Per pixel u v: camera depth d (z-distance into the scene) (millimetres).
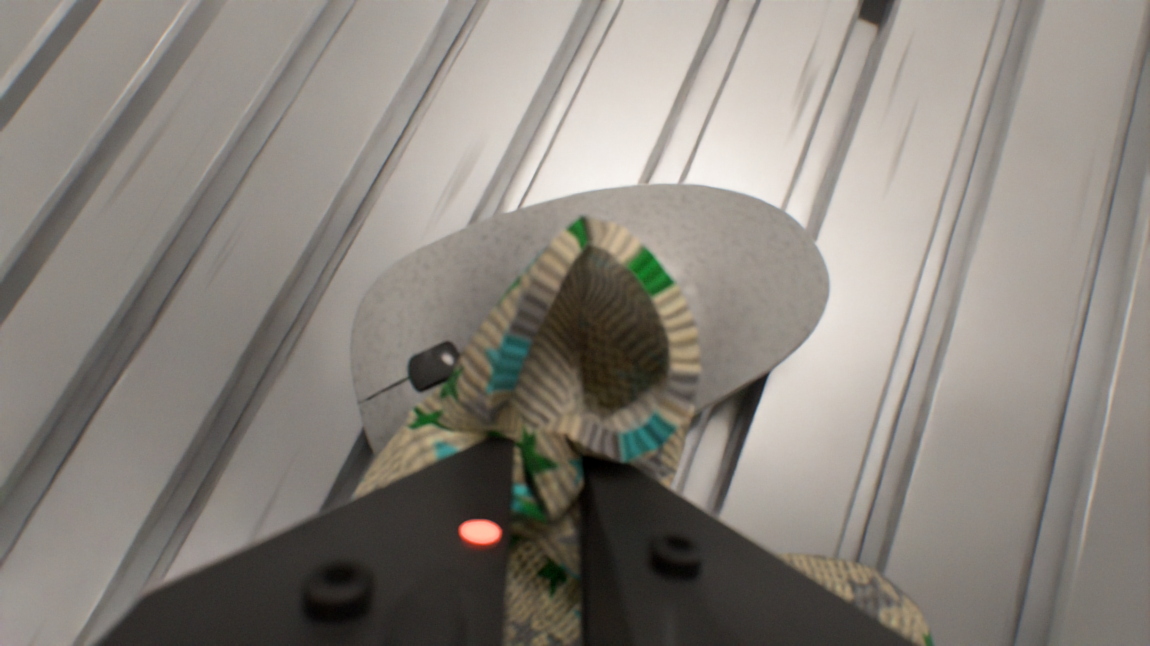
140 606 50
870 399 139
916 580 128
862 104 161
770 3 170
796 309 130
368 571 55
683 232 128
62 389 147
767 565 71
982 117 171
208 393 145
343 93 167
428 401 102
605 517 77
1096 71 160
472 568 62
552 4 173
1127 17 164
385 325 133
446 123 163
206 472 150
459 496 77
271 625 50
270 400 144
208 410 144
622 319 111
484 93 165
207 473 152
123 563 136
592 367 114
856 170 155
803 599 65
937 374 140
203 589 53
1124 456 133
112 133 170
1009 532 130
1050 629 126
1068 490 136
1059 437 147
